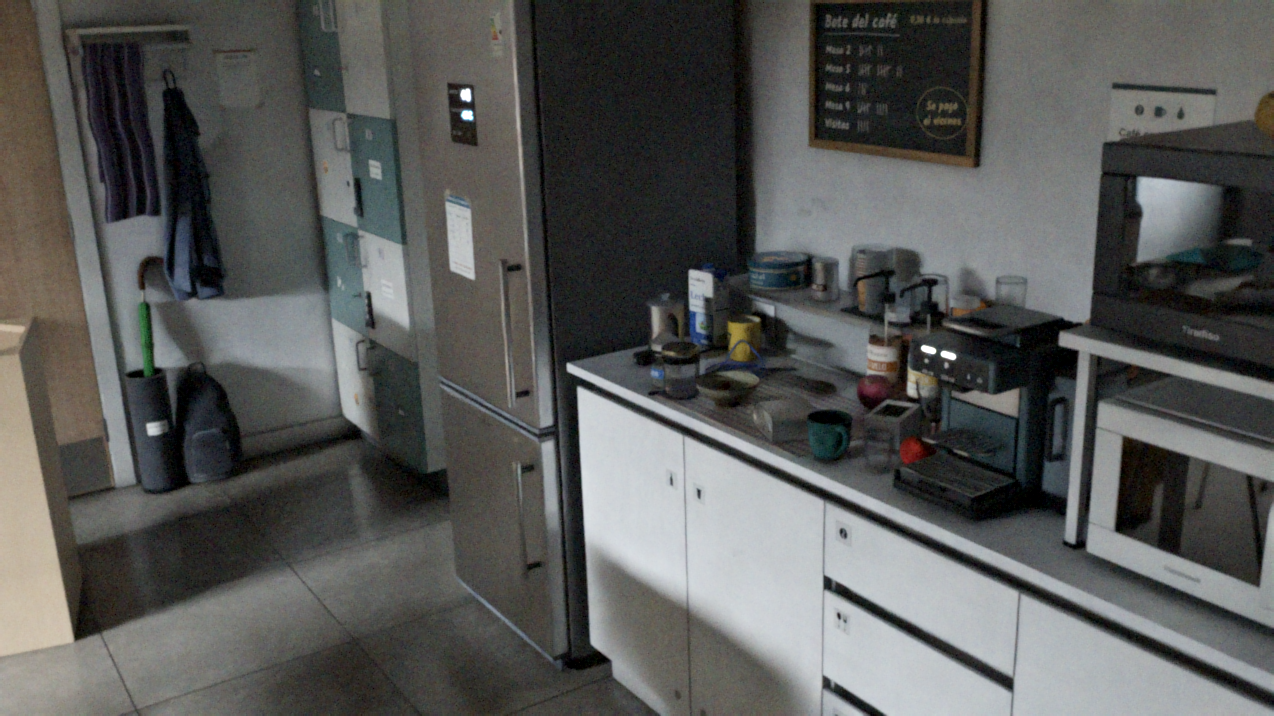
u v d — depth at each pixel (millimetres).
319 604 3630
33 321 3586
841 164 2890
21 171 4172
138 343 4521
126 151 4152
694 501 2602
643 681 2951
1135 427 1706
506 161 2838
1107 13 2217
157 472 4496
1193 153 1536
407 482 4543
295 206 4739
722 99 3055
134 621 3567
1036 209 2435
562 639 3155
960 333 2068
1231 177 1499
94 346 4424
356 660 3309
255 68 4533
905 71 2647
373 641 3406
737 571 2513
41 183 4215
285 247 4753
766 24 3022
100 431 4514
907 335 2566
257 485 4567
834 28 2806
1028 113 2407
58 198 4257
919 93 2625
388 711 3062
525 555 3066
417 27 3117
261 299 4746
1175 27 2110
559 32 2757
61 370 4390
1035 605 1842
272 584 3768
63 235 4293
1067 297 2412
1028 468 2004
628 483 2829
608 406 2840
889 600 2125
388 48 3929
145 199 4232
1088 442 1821
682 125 3004
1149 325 1637
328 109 4469
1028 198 2447
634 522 2840
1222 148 1538
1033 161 2419
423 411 4295
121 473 4580
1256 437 1590
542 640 3180
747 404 2580
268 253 4720
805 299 2883
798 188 3038
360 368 4624
